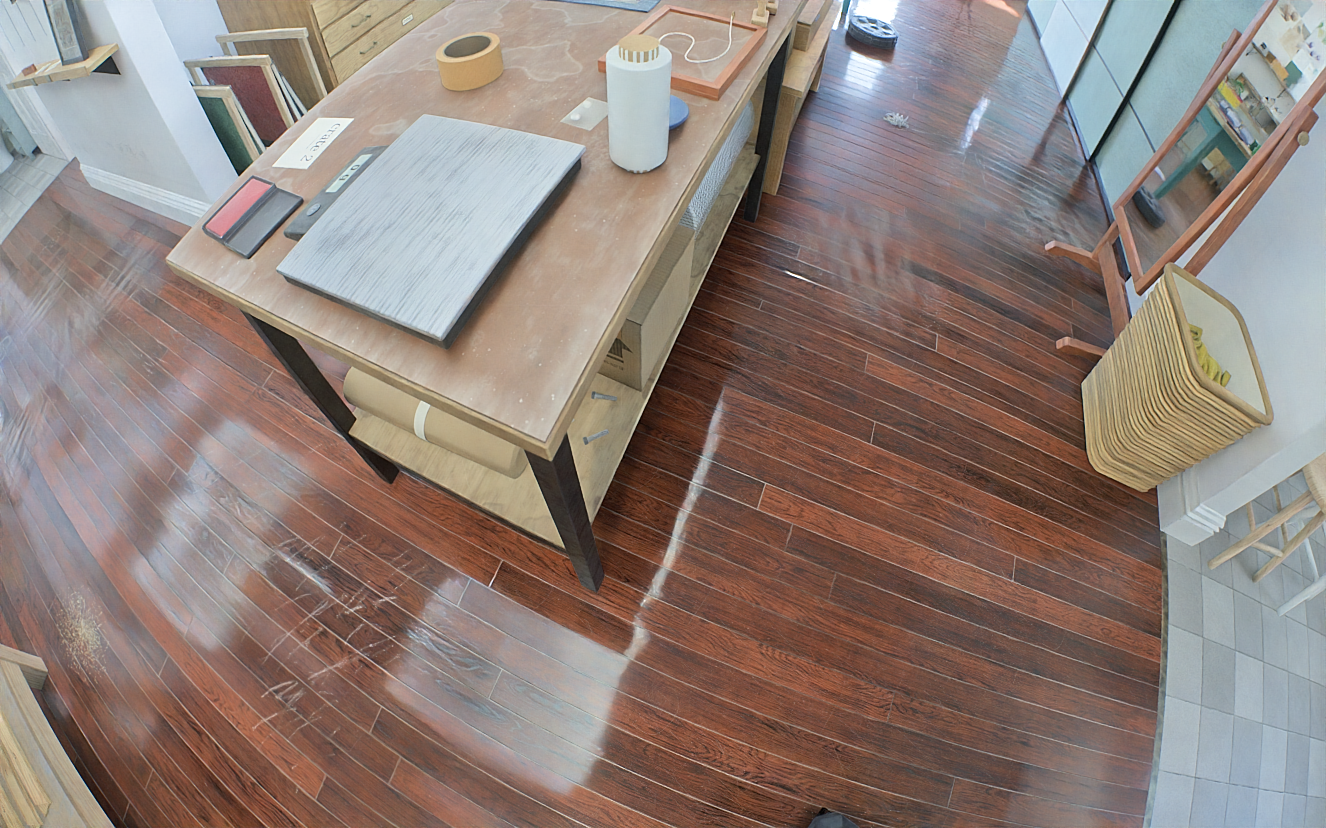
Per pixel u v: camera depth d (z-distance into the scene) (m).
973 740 0.981
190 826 0.774
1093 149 2.083
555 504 0.718
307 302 0.514
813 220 1.708
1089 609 1.113
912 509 1.242
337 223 0.522
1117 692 1.005
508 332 0.499
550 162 0.568
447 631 1.072
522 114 0.679
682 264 1.021
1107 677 1.026
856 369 1.429
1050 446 1.339
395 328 0.499
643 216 0.579
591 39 0.799
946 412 1.377
